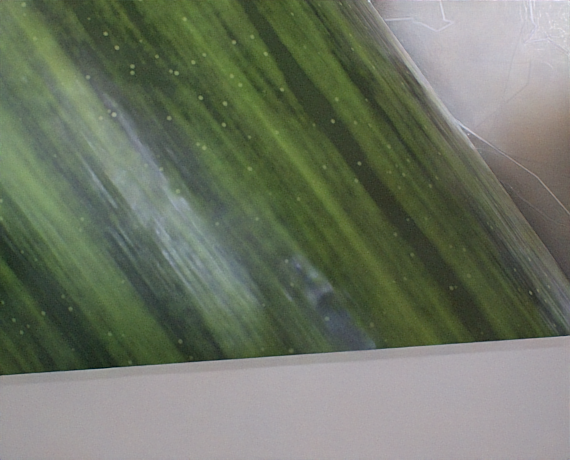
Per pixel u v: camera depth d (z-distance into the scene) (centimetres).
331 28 11.4
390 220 10.9
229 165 10.6
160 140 10.6
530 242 11.8
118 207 10.5
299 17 11.2
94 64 10.6
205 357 10.5
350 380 7.3
